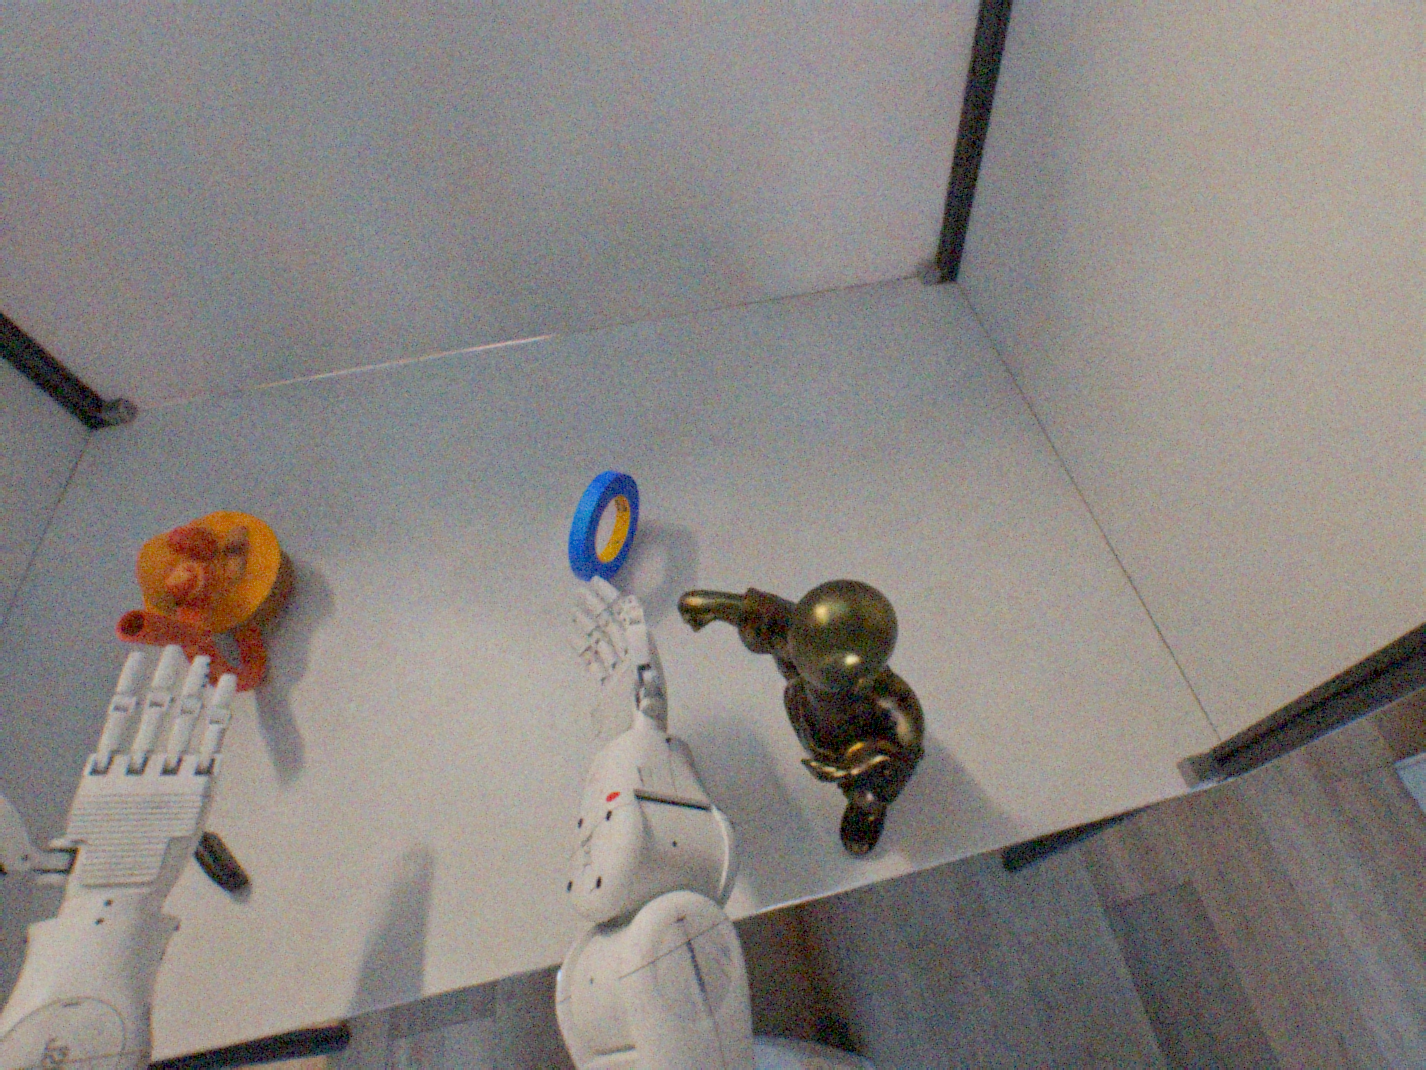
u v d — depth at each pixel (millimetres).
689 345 1050
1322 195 473
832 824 659
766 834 655
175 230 810
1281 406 546
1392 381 451
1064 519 858
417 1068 1160
